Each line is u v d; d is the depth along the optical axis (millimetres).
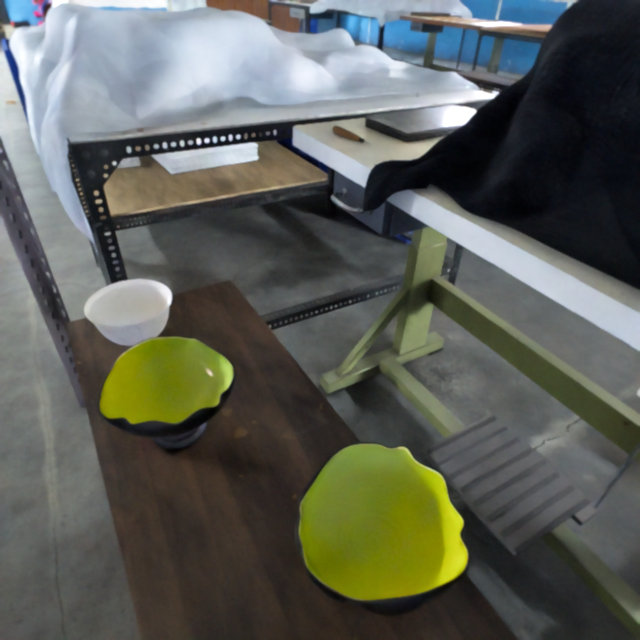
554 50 663
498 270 2066
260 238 2240
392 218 866
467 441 1170
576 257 564
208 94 1131
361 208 875
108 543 1024
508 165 663
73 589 946
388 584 481
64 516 1072
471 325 1263
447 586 434
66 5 1170
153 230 2272
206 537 579
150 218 2016
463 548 467
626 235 583
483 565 1013
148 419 652
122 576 970
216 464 666
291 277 1959
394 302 1362
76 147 910
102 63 1009
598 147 631
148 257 2055
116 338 811
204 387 701
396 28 8612
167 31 1053
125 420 579
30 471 1164
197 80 1111
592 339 1681
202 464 665
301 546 458
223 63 1160
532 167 650
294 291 1872
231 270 1989
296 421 735
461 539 469
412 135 975
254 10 7674
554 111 653
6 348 1535
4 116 3897
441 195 735
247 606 517
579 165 640
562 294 560
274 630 499
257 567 552
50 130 904
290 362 847
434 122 1039
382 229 873
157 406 679
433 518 529
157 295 899
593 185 624
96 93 993
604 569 946
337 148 921
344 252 2154
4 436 1248
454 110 1145
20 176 2796
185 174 2354
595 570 944
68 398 1366
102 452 676
